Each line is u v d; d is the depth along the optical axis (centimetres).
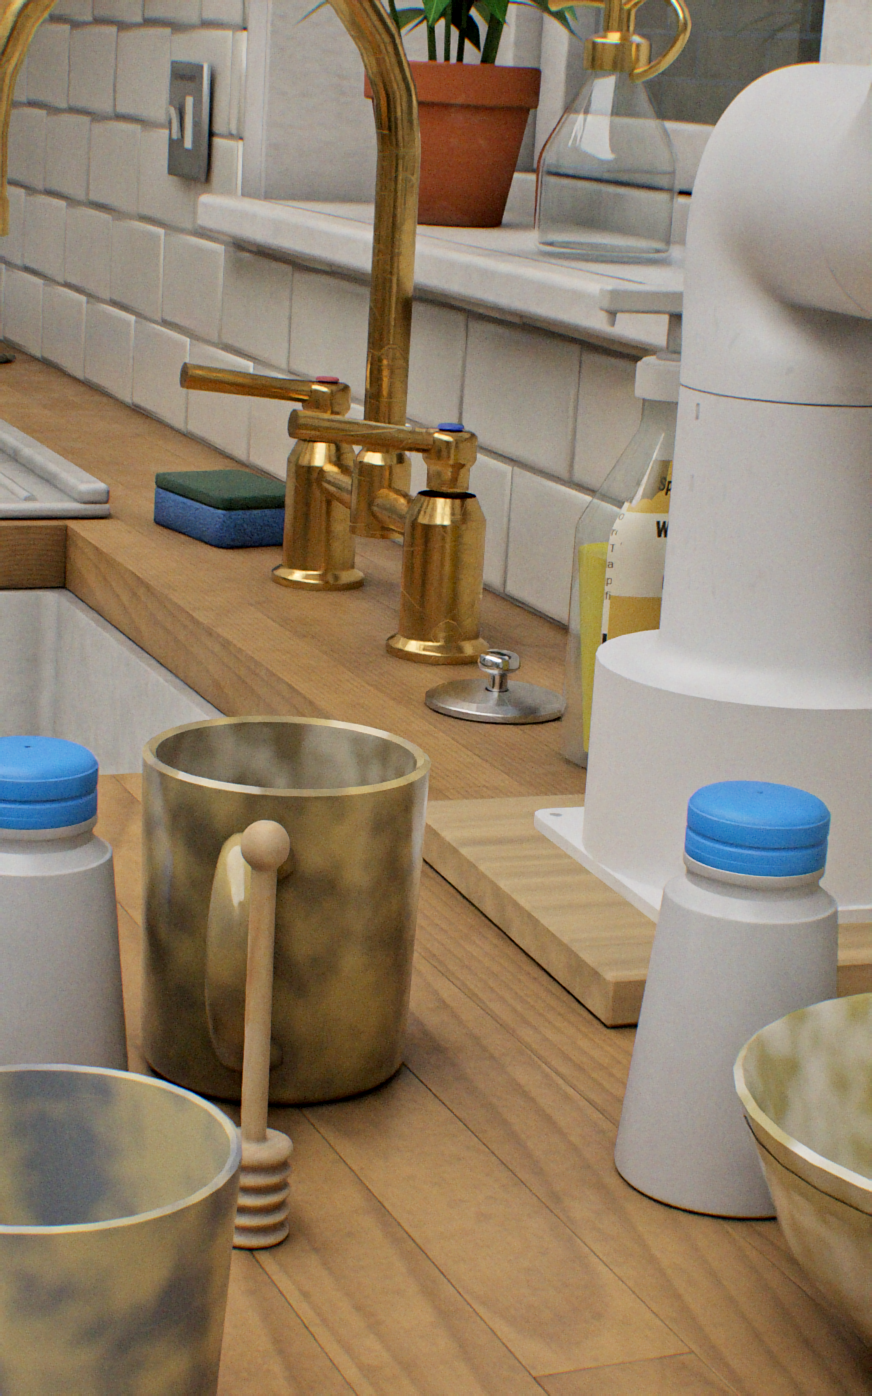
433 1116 74.2
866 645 88.8
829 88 81.6
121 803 102.9
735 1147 68.3
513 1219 67.9
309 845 71.8
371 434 127.4
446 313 152.4
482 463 148.5
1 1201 50.4
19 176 245.8
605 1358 60.9
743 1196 68.5
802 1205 57.2
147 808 74.1
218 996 69.4
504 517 146.1
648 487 109.0
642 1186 69.7
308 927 72.5
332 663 128.7
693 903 68.3
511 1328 62.0
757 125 83.9
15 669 161.5
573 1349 61.2
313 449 145.0
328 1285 63.6
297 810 71.5
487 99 161.6
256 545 157.5
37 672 162.1
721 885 68.0
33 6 124.3
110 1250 43.8
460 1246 66.2
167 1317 45.0
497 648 134.2
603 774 90.5
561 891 89.5
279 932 72.4
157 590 143.8
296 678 125.2
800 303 86.0
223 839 72.0
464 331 150.3
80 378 229.1
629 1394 59.3
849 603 87.7
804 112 81.6
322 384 144.7
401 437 128.1
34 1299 43.6
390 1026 75.3
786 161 81.3
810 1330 62.8
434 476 129.4
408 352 136.7
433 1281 64.2
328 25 182.0
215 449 194.5
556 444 139.3
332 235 161.0
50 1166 50.5
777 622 87.4
